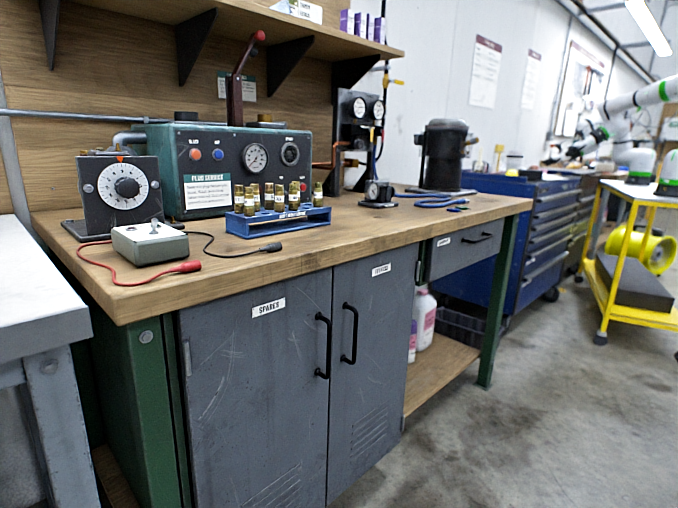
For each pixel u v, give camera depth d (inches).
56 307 18.15
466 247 49.78
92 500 22.61
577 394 70.61
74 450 21.24
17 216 39.12
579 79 154.95
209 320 24.73
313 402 34.34
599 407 67.23
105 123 42.06
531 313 104.50
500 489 50.52
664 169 81.59
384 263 37.34
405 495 49.23
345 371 36.77
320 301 31.95
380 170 79.05
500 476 52.52
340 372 36.23
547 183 83.87
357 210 46.42
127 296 19.92
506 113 115.70
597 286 102.08
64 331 18.05
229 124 43.40
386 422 44.88
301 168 45.61
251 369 28.23
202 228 34.76
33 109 37.50
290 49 50.18
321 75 61.71
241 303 26.24
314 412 34.77
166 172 36.32
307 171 46.37
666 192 81.21
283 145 42.91
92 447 47.01
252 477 30.90
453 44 87.59
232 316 25.95
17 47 35.69
